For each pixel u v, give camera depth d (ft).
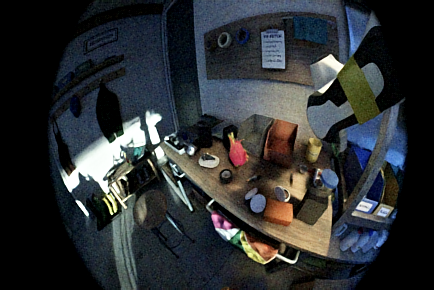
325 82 0.628
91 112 2.288
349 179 0.879
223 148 2.294
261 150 2.044
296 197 1.216
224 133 2.149
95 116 2.516
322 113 0.478
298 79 1.758
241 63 2.400
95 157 2.685
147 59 4.073
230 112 3.271
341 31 0.782
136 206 1.888
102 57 2.068
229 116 3.352
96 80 2.147
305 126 2.038
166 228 3.242
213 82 3.250
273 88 2.227
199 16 2.517
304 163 1.686
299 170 1.583
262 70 2.165
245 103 2.837
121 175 3.361
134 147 4.579
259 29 1.791
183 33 3.400
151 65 4.360
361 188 0.490
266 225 1.014
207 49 2.577
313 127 0.616
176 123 6.198
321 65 0.583
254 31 1.874
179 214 3.814
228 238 1.397
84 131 2.050
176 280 1.749
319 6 0.826
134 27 2.810
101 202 2.826
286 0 1.171
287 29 1.460
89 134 2.324
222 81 3.029
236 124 3.013
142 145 4.962
